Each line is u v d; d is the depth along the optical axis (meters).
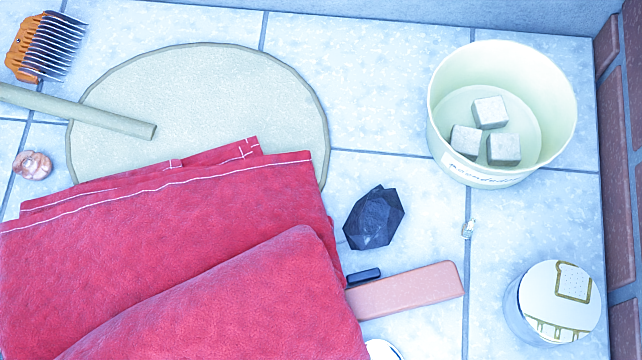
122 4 0.619
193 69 0.580
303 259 0.463
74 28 0.601
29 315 0.473
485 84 0.578
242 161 0.535
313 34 0.605
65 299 0.480
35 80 0.582
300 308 0.456
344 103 0.578
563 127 0.515
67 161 0.545
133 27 0.609
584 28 0.597
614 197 0.525
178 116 0.564
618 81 0.541
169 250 0.490
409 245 0.530
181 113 0.565
